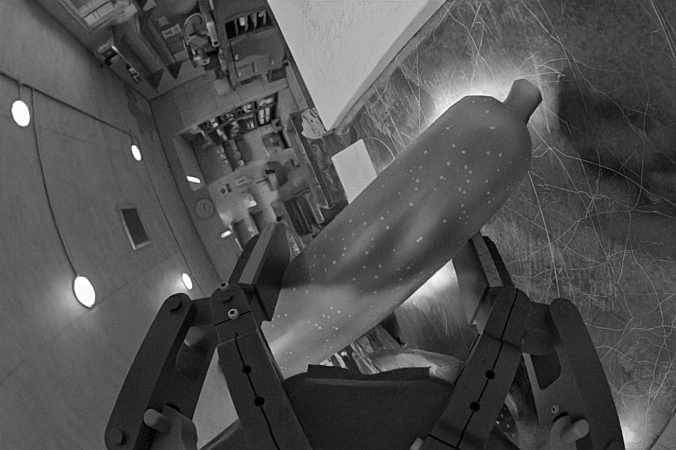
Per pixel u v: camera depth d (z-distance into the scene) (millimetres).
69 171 1220
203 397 1794
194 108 3698
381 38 169
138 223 2103
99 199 1555
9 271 534
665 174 57
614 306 98
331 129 402
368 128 295
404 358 252
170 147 3649
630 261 84
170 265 2488
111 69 2160
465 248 104
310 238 2168
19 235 656
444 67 152
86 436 556
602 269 102
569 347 58
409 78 189
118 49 1704
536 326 71
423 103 190
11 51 502
